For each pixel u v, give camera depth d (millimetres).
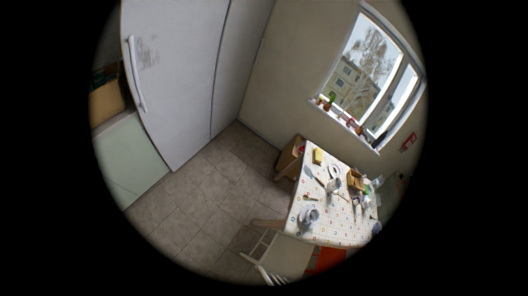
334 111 1138
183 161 907
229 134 1528
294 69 1100
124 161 289
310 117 1200
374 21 553
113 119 222
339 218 365
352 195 507
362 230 248
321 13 754
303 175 599
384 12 387
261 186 1102
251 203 914
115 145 231
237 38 799
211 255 367
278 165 1279
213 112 1053
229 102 1264
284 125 1414
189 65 550
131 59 209
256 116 1587
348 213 387
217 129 1322
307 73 1049
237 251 470
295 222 355
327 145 1203
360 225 287
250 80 1412
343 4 606
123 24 137
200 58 598
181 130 726
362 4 531
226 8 536
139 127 383
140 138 401
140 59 273
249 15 748
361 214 360
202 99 810
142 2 159
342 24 697
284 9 898
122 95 269
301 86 1129
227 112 1349
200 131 988
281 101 1311
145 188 474
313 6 759
